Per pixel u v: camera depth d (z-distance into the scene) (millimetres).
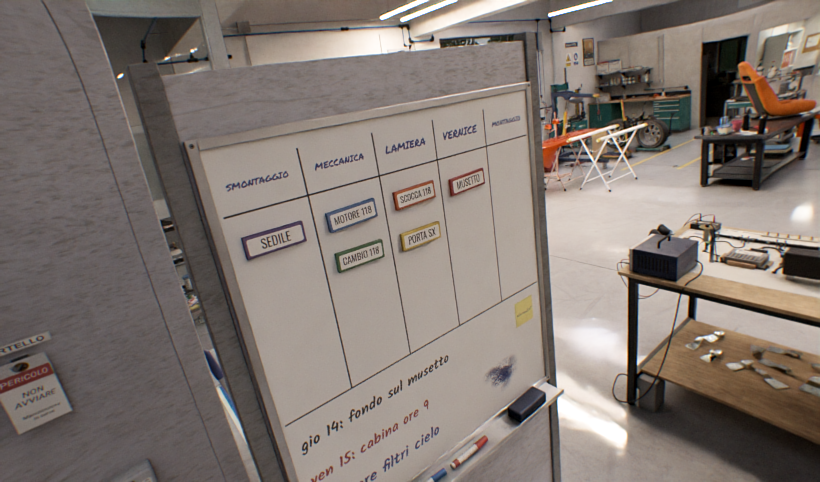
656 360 2543
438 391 1082
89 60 874
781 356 2409
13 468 920
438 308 1039
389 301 946
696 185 6451
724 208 5353
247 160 720
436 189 978
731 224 4839
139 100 617
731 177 6088
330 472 920
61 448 952
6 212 839
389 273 934
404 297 970
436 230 985
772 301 1813
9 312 865
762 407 2095
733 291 1933
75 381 944
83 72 872
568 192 7164
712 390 2238
